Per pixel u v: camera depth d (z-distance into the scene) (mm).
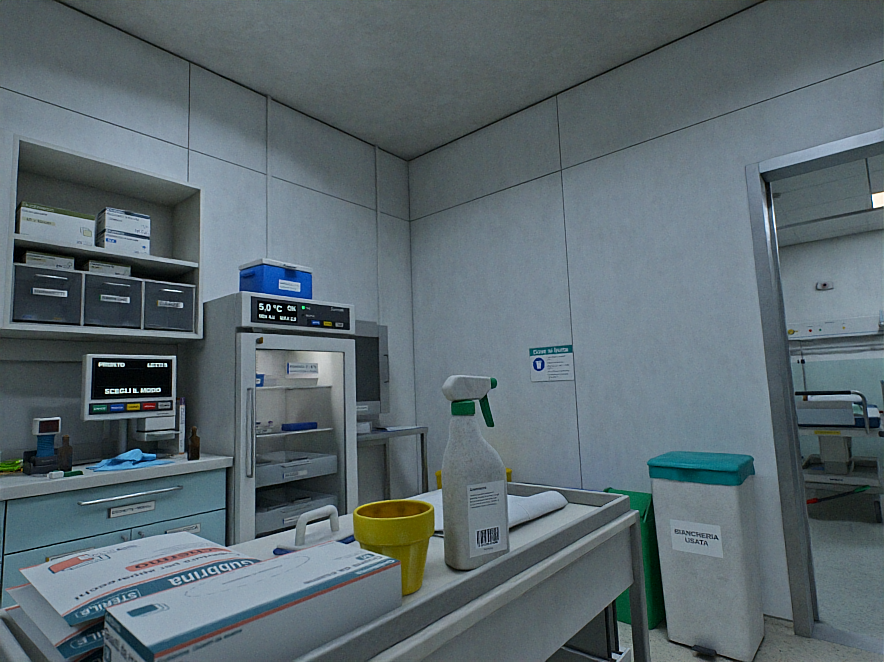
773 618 2297
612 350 2861
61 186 2215
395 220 3875
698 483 2146
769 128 2421
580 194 3046
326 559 547
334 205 3430
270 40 2624
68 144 2287
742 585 2033
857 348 5517
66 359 2158
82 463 2010
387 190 3840
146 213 2470
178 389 2490
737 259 2477
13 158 1845
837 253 5678
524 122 3341
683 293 2631
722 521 2081
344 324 2530
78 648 441
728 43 2561
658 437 2671
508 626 629
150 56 2600
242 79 2938
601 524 861
